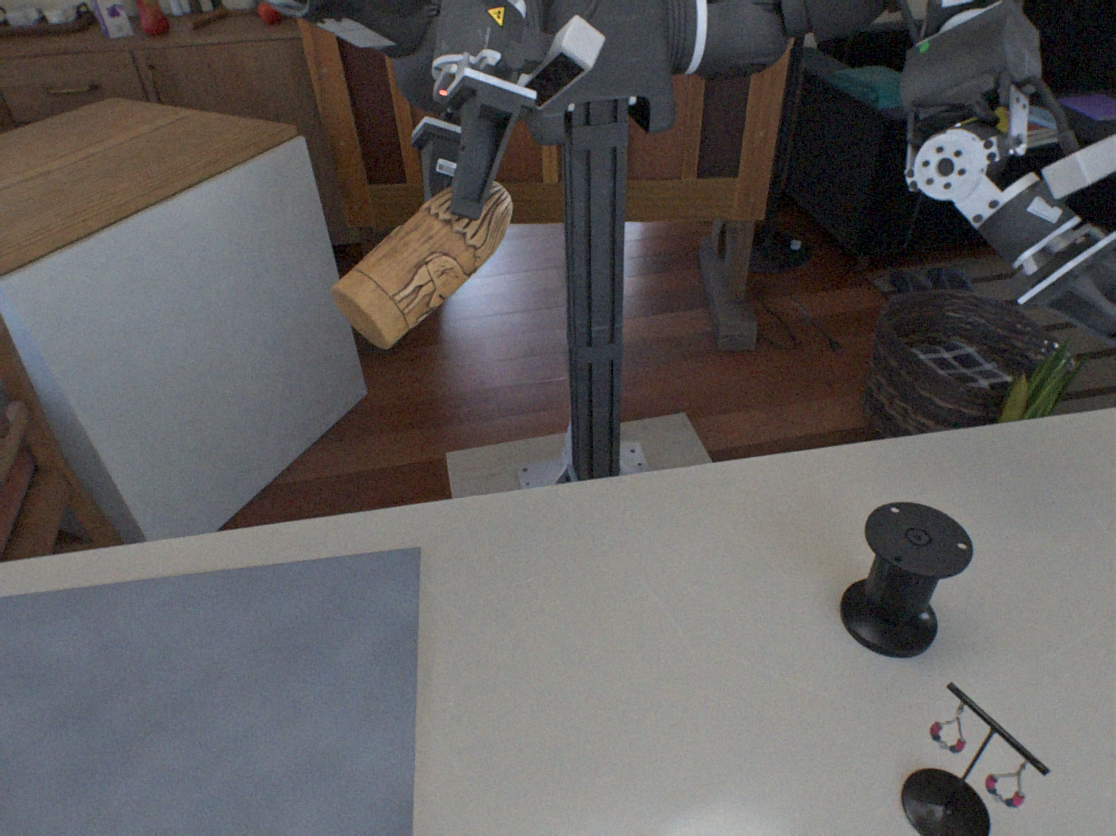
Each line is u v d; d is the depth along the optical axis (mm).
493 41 493
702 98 2021
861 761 587
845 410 2147
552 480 1267
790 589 714
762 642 671
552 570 742
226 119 1849
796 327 2487
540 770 590
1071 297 610
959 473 826
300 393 2018
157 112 1905
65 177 1583
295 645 682
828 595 708
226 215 1660
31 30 2420
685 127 2076
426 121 534
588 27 501
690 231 3061
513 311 2631
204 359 1704
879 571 633
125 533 1721
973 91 646
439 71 511
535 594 720
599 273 925
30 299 1335
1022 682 634
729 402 2194
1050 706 618
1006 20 625
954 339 2119
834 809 561
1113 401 2126
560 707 630
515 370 2357
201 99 2448
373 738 611
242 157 1685
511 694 641
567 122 822
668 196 2201
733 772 584
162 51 2348
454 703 636
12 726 633
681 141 2109
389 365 2402
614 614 699
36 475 1429
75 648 689
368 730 617
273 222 1785
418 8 551
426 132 537
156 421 1632
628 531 778
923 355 1984
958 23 668
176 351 1632
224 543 786
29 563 775
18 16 2418
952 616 686
